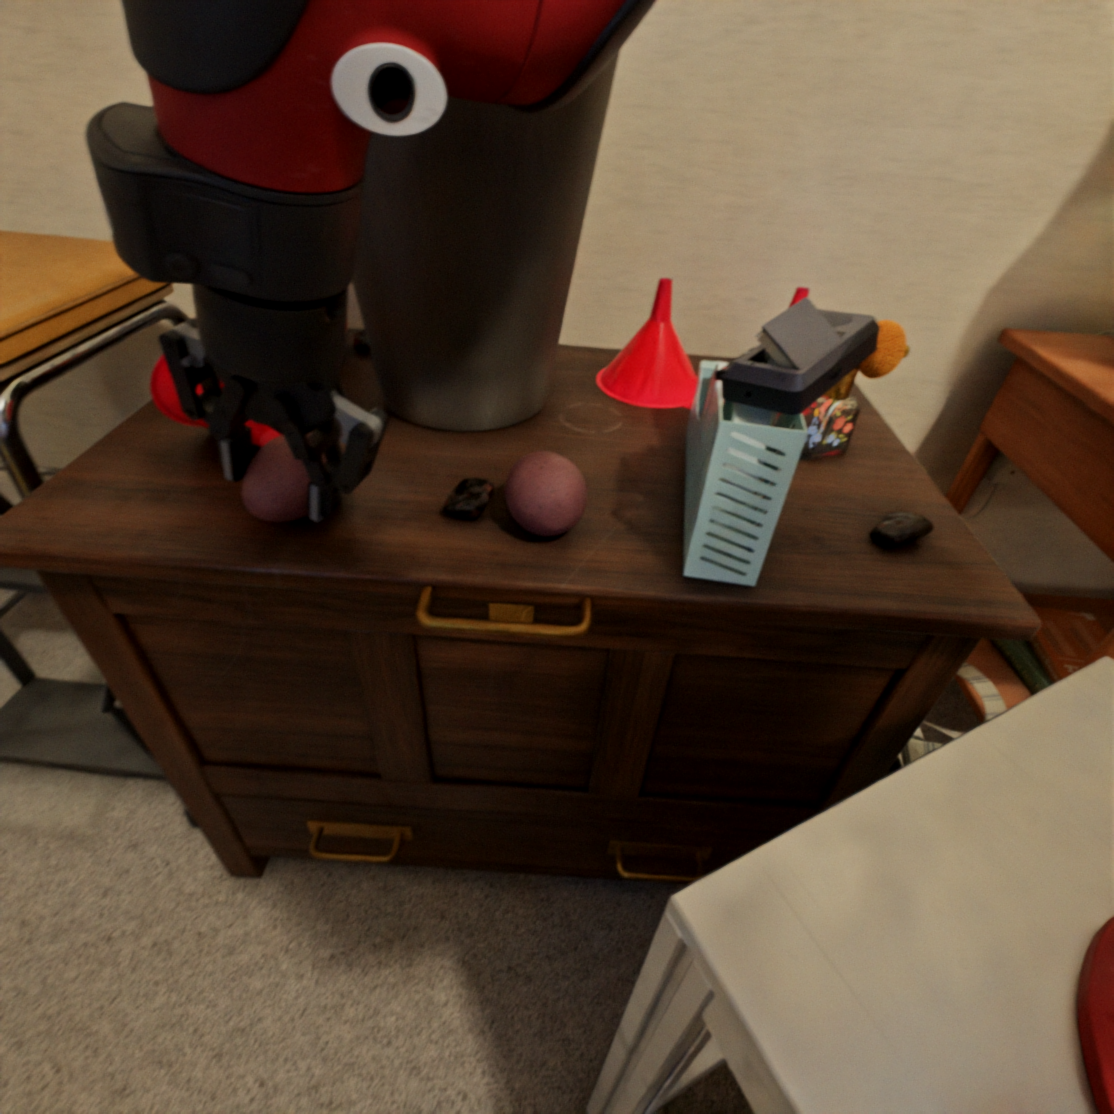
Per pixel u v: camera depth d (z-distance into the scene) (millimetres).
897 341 518
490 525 470
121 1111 616
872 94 671
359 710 569
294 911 764
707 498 394
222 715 582
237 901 769
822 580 444
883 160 709
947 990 275
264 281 285
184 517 454
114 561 420
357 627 488
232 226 265
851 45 646
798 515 506
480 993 711
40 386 559
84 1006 679
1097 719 399
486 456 548
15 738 867
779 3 628
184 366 372
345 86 237
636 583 429
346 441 370
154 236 261
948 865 319
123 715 741
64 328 569
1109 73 652
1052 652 866
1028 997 275
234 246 272
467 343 517
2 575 825
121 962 712
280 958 725
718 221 754
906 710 526
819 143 701
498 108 407
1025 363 783
